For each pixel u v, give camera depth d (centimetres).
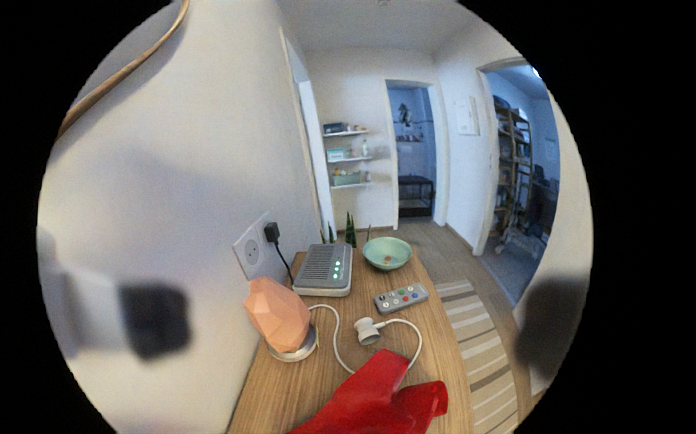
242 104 29.4
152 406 5.4
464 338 72.5
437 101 127.9
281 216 51.8
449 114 127.0
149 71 5.9
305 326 24.3
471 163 120.9
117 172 7.9
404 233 208.0
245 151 32.7
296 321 22.7
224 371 19.6
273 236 38.3
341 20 59.6
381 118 156.7
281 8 37.7
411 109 272.7
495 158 84.5
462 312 90.3
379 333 27.8
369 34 79.7
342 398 14.7
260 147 39.4
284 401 18.6
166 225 15.2
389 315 30.8
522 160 85.9
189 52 10.1
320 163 179.9
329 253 48.4
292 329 21.9
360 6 35.0
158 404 6.3
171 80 10.4
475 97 70.7
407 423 9.8
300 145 80.9
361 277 42.7
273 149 47.6
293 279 46.6
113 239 8.2
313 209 100.4
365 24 62.3
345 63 125.6
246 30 20.8
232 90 24.8
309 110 151.0
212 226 23.5
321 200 201.4
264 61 36.5
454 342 20.5
